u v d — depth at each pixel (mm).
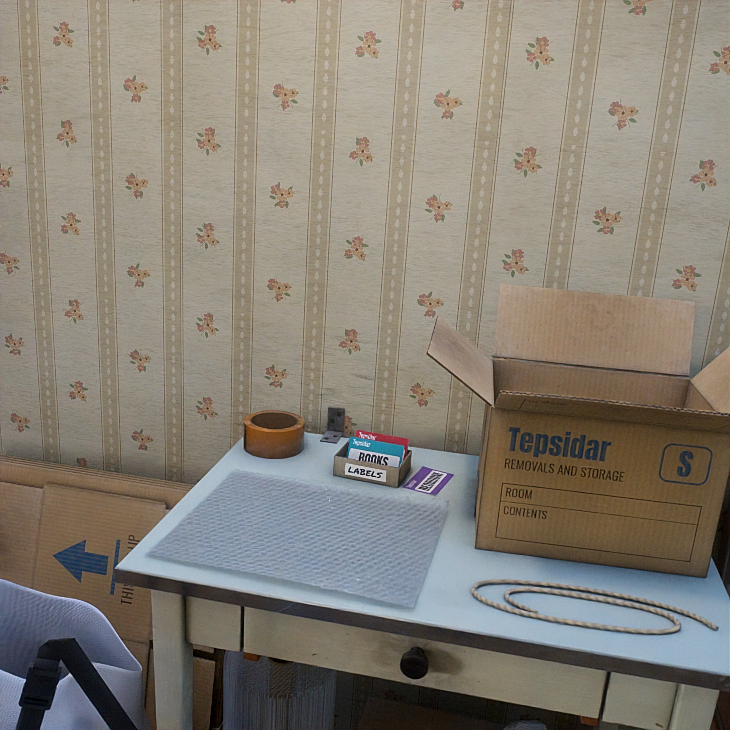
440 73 1187
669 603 923
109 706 846
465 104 1192
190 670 1023
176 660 986
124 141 1321
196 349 1400
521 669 898
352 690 1535
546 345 1170
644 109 1142
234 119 1272
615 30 1122
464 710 1495
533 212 1216
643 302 1156
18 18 1300
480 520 1007
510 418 962
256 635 962
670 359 1146
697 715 856
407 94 1206
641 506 968
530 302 1178
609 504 974
